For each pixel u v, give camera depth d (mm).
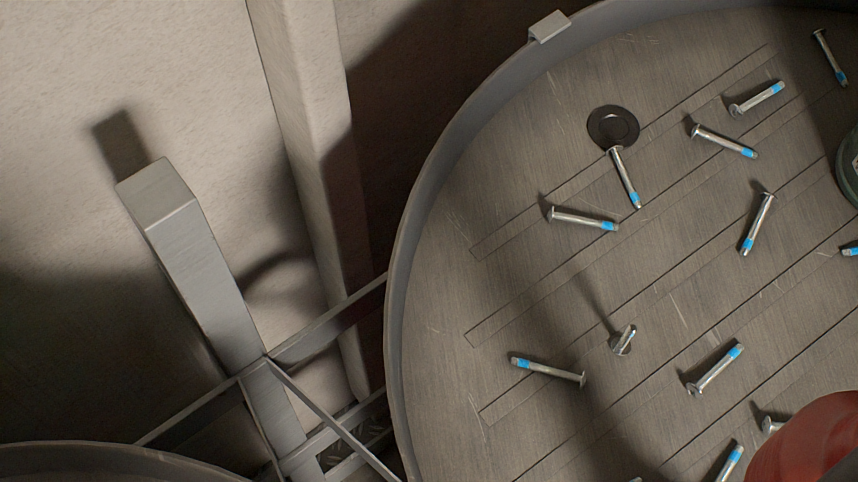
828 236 739
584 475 665
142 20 702
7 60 653
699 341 704
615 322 711
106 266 902
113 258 899
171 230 670
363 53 905
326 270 1130
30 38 651
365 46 898
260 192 973
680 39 817
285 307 1207
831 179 759
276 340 1264
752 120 783
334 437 1225
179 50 749
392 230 1234
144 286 968
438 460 671
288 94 802
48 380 987
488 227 745
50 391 1006
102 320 967
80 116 735
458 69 1036
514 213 750
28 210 777
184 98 794
